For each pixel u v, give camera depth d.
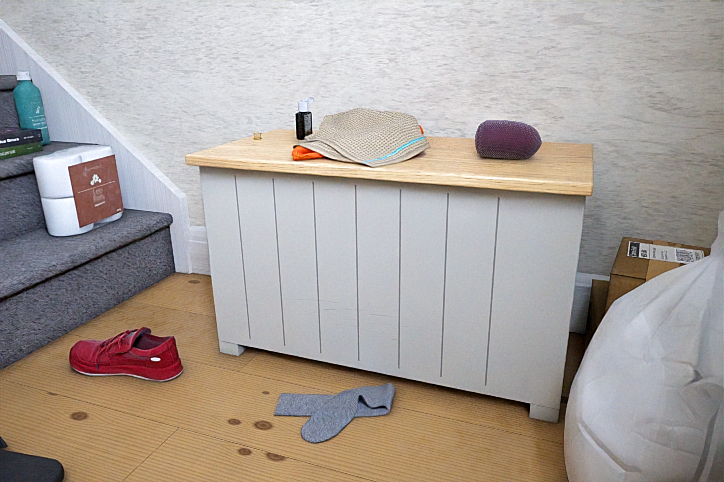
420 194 0.955
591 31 1.117
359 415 1.025
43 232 1.458
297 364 1.195
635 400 0.652
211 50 1.439
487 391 1.031
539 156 1.018
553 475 0.882
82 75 1.615
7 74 1.676
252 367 1.186
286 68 1.380
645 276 0.947
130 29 1.507
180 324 1.371
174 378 1.150
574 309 1.294
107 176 1.498
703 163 1.121
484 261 0.952
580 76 1.150
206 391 1.106
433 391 1.097
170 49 1.482
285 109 1.417
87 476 0.892
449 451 0.936
